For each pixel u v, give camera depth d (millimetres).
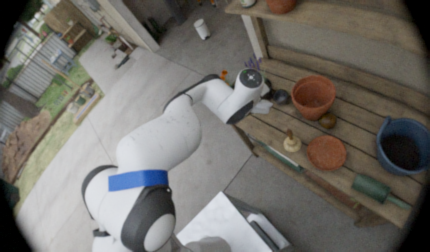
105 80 4077
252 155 1894
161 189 331
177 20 3772
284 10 716
